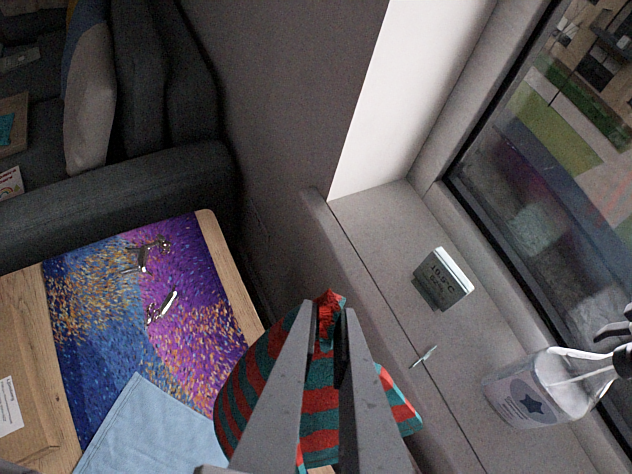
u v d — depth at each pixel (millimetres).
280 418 70
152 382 515
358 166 554
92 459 430
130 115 875
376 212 604
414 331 500
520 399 391
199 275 627
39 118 1146
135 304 576
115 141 1136
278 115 668
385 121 487
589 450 420
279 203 830
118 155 1101
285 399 76
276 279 1094
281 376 84
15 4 1317
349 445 73
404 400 159
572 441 436
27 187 982
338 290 674
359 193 620
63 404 464
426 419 444
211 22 889
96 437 449
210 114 946
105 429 459
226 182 998
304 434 176
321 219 578
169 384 519
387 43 365
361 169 566
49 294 551
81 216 824
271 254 1050
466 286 465
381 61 385
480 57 426
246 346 575
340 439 84
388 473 60
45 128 1134
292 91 581
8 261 780
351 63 411
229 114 995
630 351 271
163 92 844
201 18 974
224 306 605
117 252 618
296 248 821
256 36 642
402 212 614
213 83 891
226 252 661
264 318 1355
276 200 844
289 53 545
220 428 260
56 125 1146
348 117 457
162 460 454
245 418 198
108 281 588
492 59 411
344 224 580
